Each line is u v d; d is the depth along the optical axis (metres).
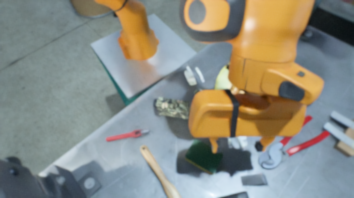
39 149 1.526
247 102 0.326
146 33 0.836
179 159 0.592
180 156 0.597
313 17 0.715
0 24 2.330
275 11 0.230
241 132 0.346
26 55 2.049
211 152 0.566
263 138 0.387
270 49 0.253
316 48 0.785
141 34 0.821
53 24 2.282
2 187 0.289
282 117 0.339
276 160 0.562
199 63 0.776
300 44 0.800
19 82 1.872
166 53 0.940
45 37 2.175
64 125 1.620
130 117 0.671
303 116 0.339
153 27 1.038
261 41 0.254
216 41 0.289
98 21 2.269
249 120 0.335
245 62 0.273
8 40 2.180
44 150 1.520
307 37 0.795
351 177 0.545
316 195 0.527
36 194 0.349
